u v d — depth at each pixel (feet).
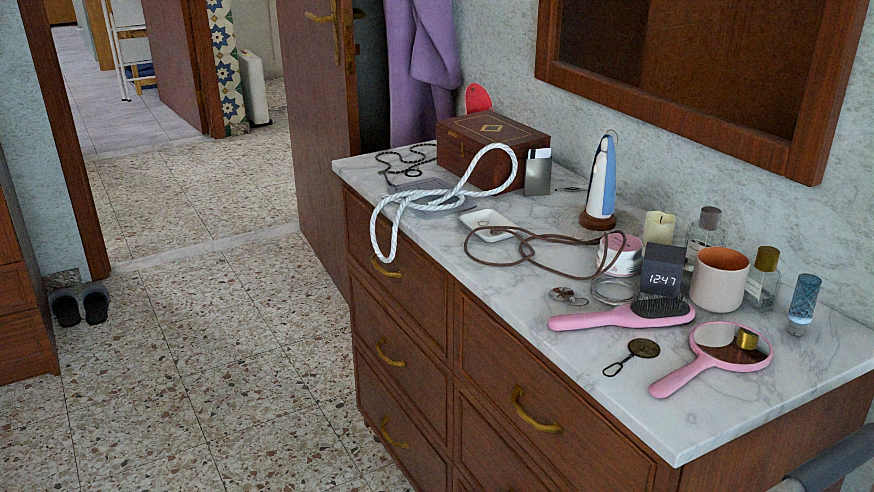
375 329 5.816
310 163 9.035
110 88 16.916
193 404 7.222
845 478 4.044
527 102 5.825
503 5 5.796
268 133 14.142
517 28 5.706
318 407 7.170
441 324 4.672
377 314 5.690
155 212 11.077
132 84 17.193
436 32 6.216
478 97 5.873
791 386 3.252
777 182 3.972
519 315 3.762
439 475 5.346
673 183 4.648
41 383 7.525
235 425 6.953
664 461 3.031
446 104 6.707
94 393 7.379
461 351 4.491
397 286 5.181
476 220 4.689
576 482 3.684
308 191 9.463
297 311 8.668
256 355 7.917
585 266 4.199
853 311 3.758
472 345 4.351
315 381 7.521
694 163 4.455
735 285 3.662
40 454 6.636
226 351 7.984
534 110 5.768
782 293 3.930
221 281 9.286
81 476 6.398
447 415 4.944
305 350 7.990
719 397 3.190
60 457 6.602
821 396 3.405
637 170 4.907
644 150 4.804
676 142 4.543
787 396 3.193
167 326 8.412
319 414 7.081
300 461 6.537
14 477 6.394
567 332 3.627
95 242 9.100
